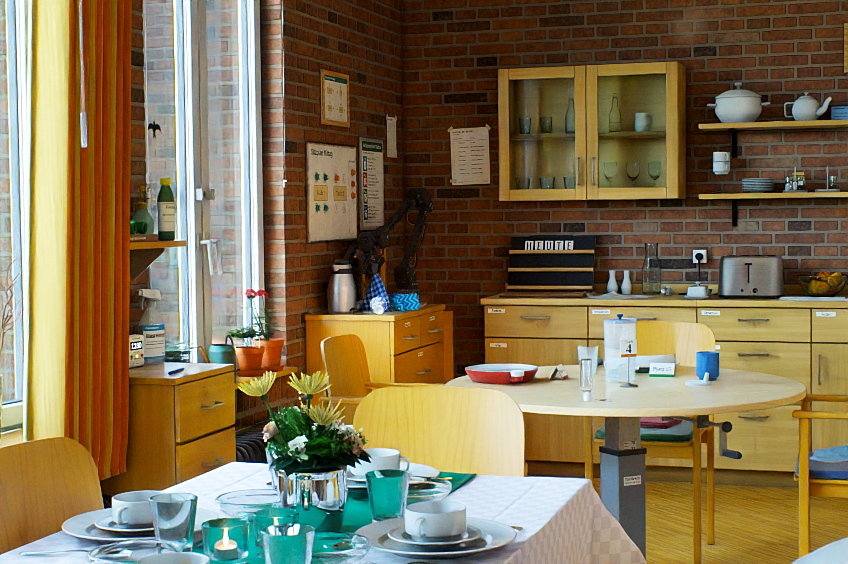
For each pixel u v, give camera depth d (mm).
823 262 6864
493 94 7332
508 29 7296
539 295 6897
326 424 2450
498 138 7340
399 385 5153
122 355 4347
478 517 2568
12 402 4314
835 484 4366
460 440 3314
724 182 6995
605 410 4136
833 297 6524
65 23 3980
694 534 5086
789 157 6894
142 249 4742
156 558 2026
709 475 5428
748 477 6618
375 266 6346
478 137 7366
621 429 4672
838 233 6840
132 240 4450
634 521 4696
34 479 2599
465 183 7400
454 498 2741
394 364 6093
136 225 4476
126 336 4345
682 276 7080
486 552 2304
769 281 6579
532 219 7301
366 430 3362
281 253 6005
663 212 7091
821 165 6846
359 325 6129
